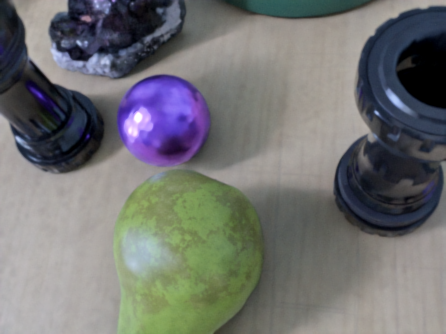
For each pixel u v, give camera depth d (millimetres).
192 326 161
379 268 197
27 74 187
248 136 230
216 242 155
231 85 243
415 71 146
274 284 200
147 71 254
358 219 195
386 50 127
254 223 168
